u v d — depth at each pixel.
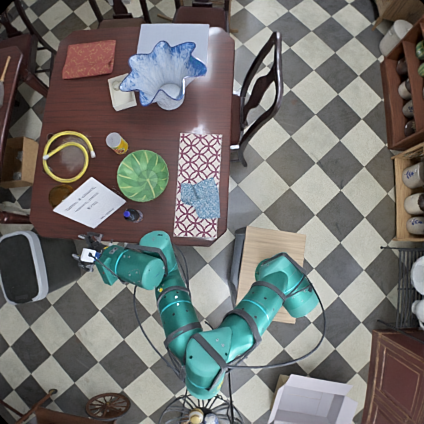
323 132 2.092
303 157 2.074
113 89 1.331
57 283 1.616
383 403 1.648
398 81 2.022
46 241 1.609
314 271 1.995
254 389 1.917
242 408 1.904
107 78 1.339
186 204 1.276
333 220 2.029
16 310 1.971
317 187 2.052
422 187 1.990
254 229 1.235
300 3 2.206
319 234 2.020
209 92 1.328
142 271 0.717
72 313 1.971
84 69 1.317
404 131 1.966
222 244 2.016
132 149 1.303
